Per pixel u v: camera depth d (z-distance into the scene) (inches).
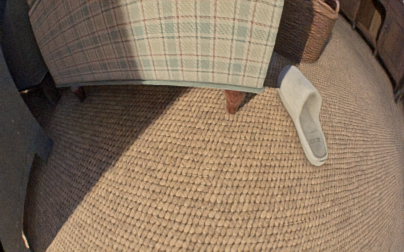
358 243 6.08
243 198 9.99
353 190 9.14
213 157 11.63
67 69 9.16
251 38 7.35
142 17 6.82
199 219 9.23
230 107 13.05
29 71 7.11
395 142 11.13
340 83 17.70
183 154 11.71
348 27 46.29
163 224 8.91
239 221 9.15
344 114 14.26
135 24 7.09
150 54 8.55
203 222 9.13
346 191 9.27
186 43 7.96
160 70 9.42
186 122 13.26
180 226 8.93
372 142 11.79
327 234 7.70
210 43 7.86
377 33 32.82
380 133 12.52
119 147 11.75
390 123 13.74
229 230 8.85
